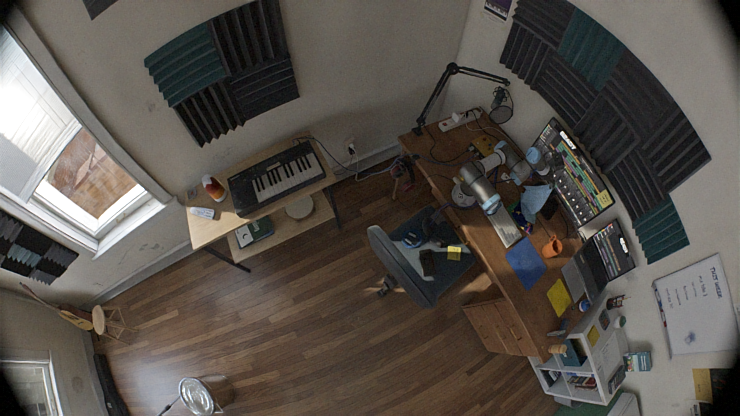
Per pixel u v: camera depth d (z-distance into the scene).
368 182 2.105
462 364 1.426
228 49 0.777
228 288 1.666
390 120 1.796
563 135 0.900
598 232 0.889
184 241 1.624
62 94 0.297
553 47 0.783
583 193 0.895
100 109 0.525
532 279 0.998
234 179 1.197
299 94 1.214
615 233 0.780
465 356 1.455
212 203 1.207
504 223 1.114
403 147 1.371
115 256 1.174
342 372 1.421
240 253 1.527
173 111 0.844
